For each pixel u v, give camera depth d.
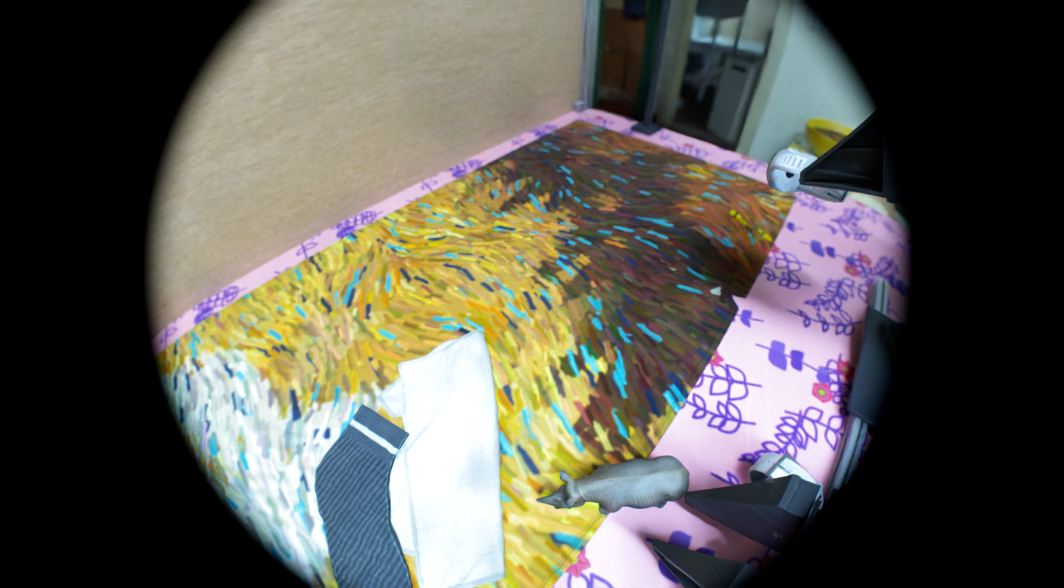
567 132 0.864
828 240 0.533
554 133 0.862
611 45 2.950
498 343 0.417
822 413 0.329
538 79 0.816
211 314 0.465
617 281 0.485
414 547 0.264
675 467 0.259
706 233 0.554
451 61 0.626
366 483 0.301
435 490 0.297
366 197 0.635
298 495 0.293
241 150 0.442
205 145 0.400
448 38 0.597
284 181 0.510
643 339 0.413
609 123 0.902
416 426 0.341
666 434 0.331
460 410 0.340
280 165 0.494
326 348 0.419
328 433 0.340
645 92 2.888
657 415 0.345
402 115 0.610
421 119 0.642
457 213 0.622
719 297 0.451
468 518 0.281
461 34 0.612
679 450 0.319
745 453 0.310
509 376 0.385
